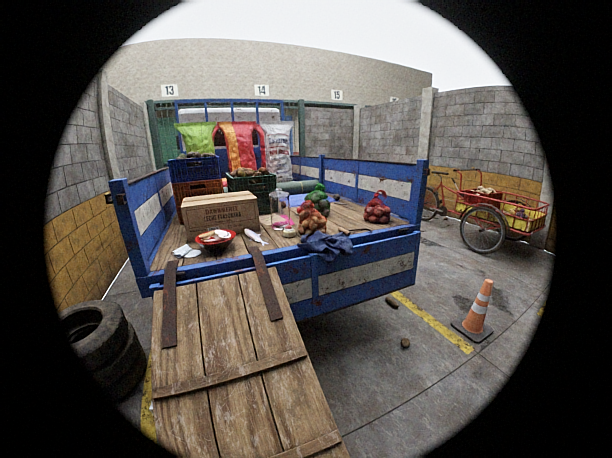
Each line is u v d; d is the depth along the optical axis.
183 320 0.813
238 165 2.914
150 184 1.310
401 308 1.948
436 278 2.364
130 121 3.698
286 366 0.744
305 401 0.668
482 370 1.273
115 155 2.816
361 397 1.221
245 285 0.967
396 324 1.769
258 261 1.064
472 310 1.584
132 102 3.837
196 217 1.272
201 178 1.570
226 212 1.333
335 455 0.558
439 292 2.128
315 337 1.683
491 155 3.431
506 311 1.765
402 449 0.914
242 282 0.976
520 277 2.233
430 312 1.870
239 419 0.606
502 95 2.975
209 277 0.996
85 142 2.075
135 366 1.253
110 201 0.835
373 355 1.501
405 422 1.053
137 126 4.121
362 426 1.062
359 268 1.313
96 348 0.981
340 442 0.587
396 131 5.360
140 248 0.902
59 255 1.484
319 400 0.674
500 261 2.616
